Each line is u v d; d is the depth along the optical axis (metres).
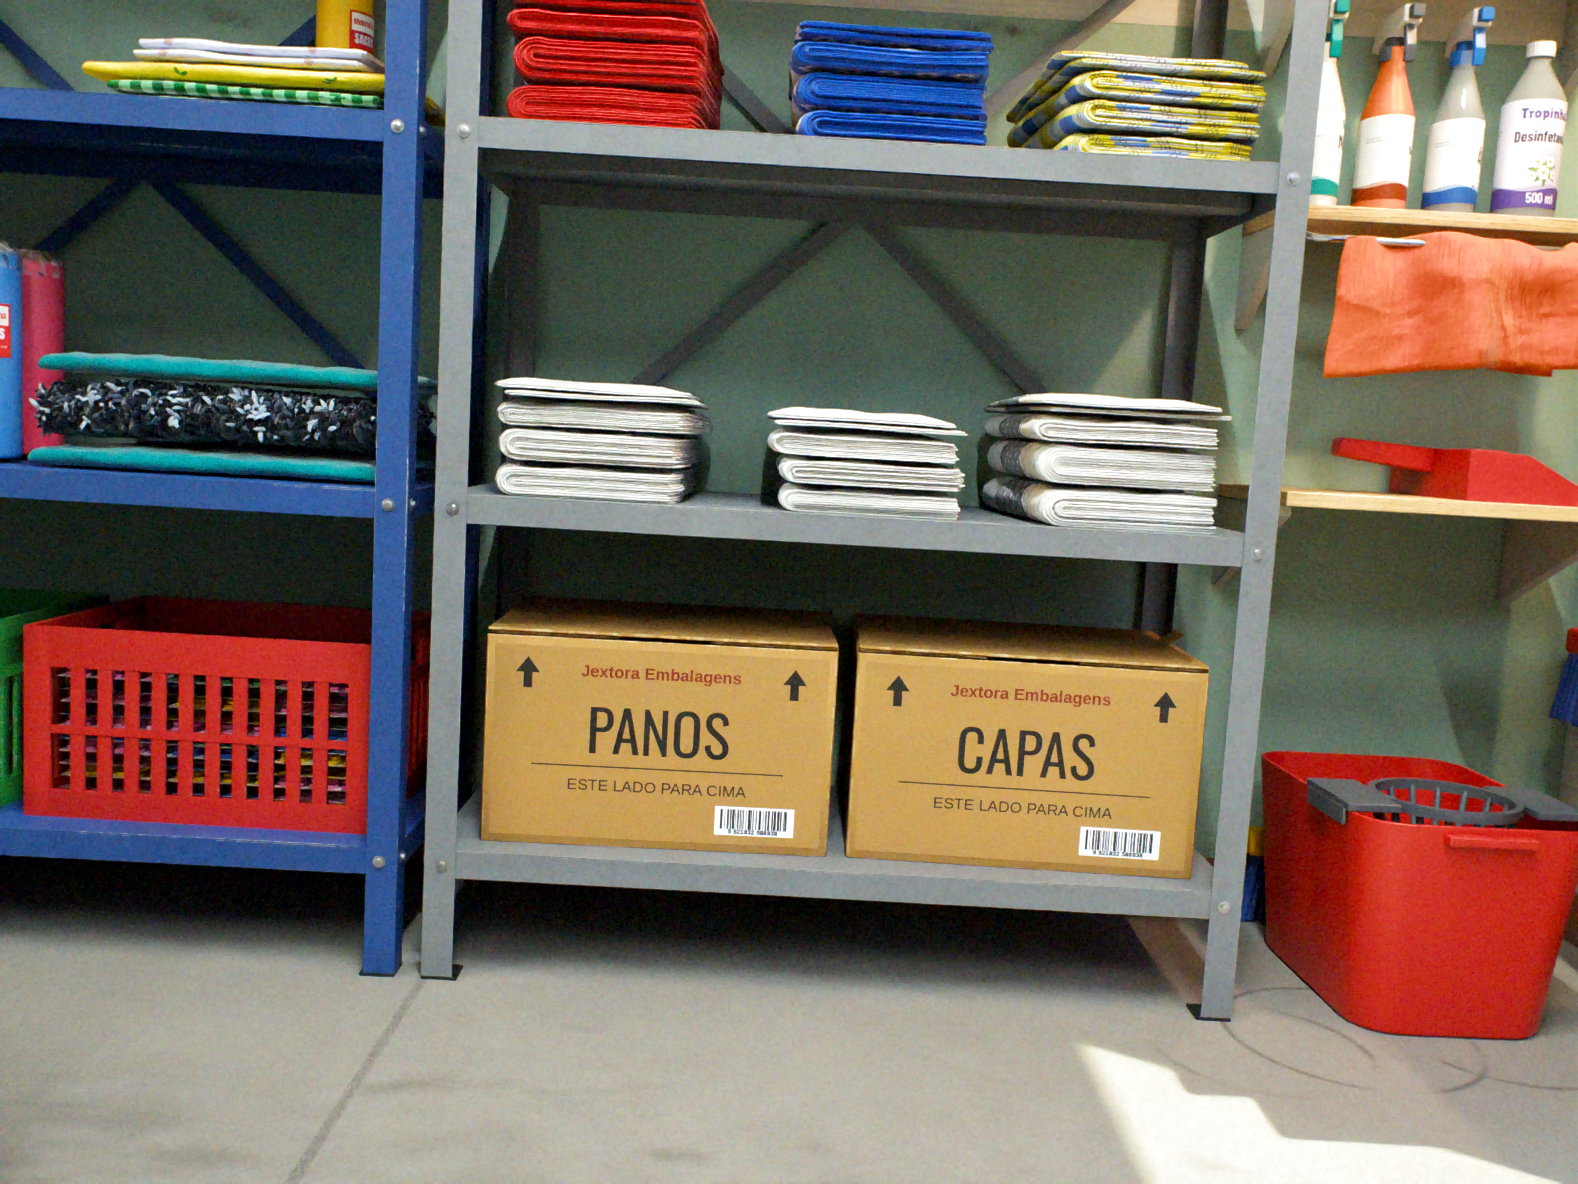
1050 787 1.657
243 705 1.644
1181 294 1.938
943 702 1.650
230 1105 1.316
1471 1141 1.384
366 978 1.623
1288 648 2.015
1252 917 1.990
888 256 1.952
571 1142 1.282
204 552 1.995
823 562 1.999
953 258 1.953
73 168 1.912
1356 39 1.923
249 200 1.941
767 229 1.948
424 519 1.991
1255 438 1.564
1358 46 1.924
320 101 1.581
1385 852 1.588
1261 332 1.966
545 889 1.961
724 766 1.655
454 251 1.538
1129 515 1.596
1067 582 2.004
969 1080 1.451
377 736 1.598
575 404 1.599
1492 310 1.721
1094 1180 1.269
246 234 1.946
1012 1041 1.551
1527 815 1.738
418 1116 1.314
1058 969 1.772
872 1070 1.461
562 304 1.958
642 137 1.528
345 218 1.944
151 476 1.567
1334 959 1.679
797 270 1.954
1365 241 1.727
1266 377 1.557
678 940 1.796
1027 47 1.922
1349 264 1.721
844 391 1.973
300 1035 1.468
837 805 1.905
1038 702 1.646
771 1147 1.294
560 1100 1.360
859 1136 1.323
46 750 1.652
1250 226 1.913
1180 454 1.595
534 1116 1.326
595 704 1.644
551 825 1.659
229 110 1.524
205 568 1.997
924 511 1.593
